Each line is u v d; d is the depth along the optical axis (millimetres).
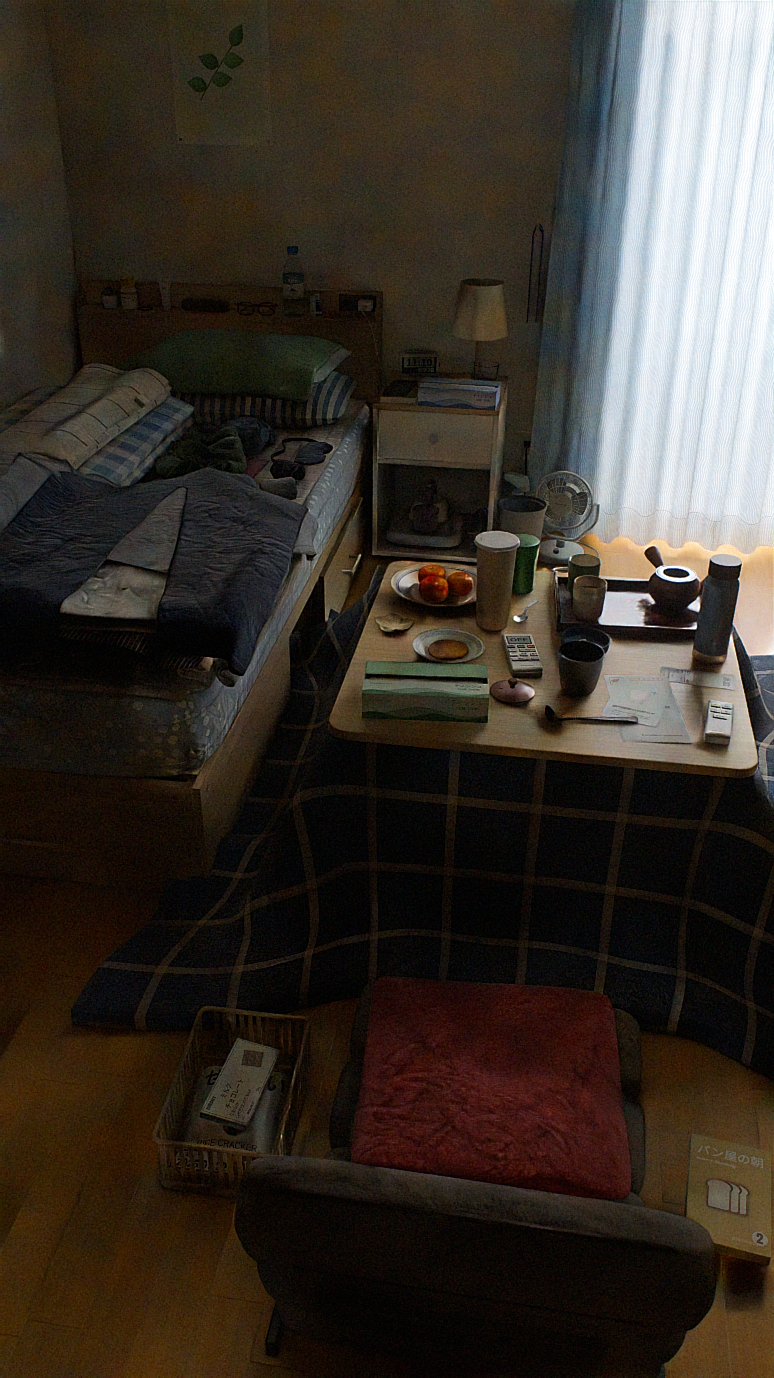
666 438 3549
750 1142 1750
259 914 2067
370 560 3612
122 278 3649
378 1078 1677
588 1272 1041
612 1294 1043
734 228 3234
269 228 3565
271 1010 1952
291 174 3476
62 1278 1556
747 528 3577
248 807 2428
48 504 2388
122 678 2092
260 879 2076
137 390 3032
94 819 2151
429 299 3592
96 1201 1657
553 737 2011
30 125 3341
